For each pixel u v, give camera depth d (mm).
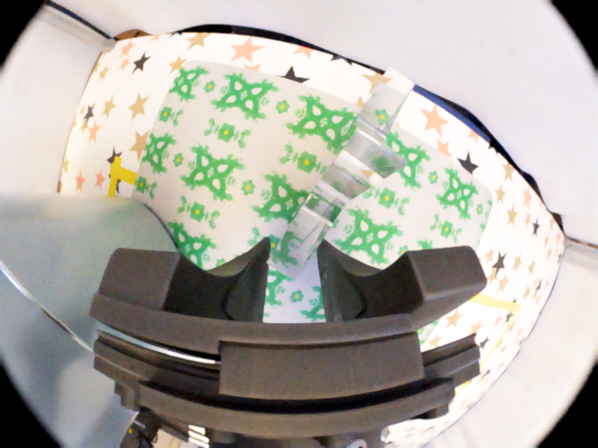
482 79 122
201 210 214
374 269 77
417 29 108
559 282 207
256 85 195
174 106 199
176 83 194
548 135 99
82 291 73
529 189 200
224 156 206
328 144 202
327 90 198
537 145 129
